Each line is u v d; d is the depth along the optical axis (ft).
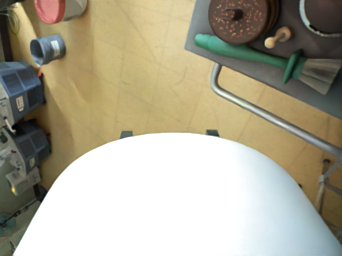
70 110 7.973
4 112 7.899
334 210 3.506
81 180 0.168
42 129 10.396
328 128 3.110
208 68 4.058
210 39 1.240
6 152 9.353
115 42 5.269
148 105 5.460
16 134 9.029
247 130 4.053
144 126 5.863
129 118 6.112
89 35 5.735
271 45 0.824
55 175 11.873
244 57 1.152
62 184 0.182
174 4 3.921
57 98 8.231
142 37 4.714
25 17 7.383
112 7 4.860
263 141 3.923
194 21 1.333
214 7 0.998
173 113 5.064
